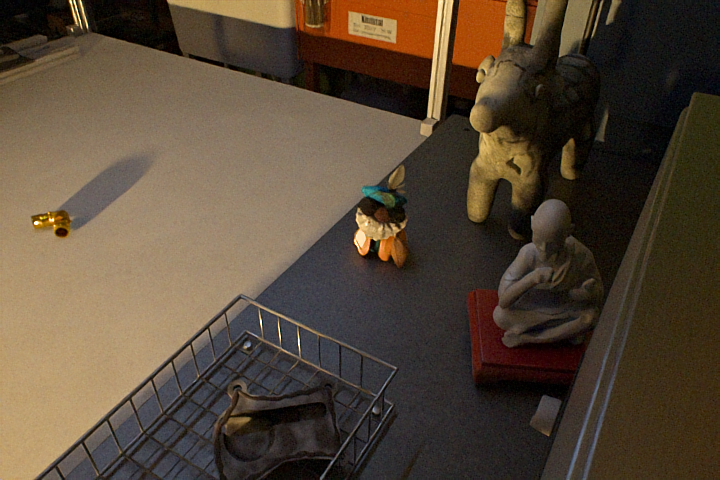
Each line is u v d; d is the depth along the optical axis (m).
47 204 0.923
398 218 0.573
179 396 0.445
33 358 0.668
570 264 0.428
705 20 0.663
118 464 0.407
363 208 0.581
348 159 1.051
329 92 2.563
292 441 0.396
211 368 0.477
